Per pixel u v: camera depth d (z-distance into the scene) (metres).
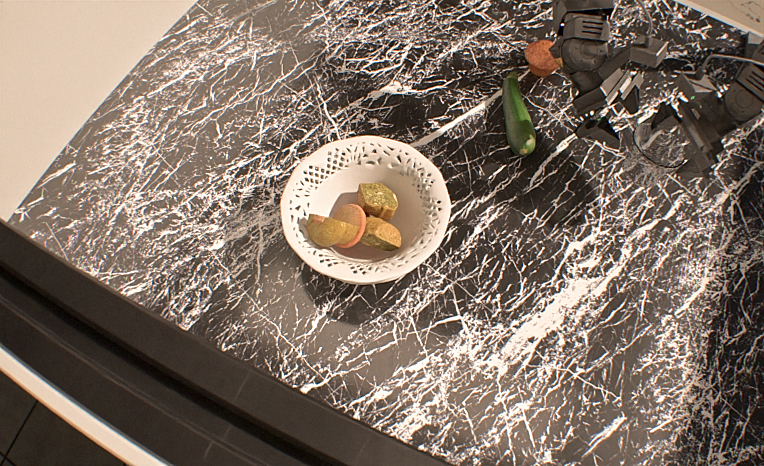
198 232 0.923
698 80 0.728
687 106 0.823
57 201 0.945
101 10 0.935
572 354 0.844
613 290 0.893
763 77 0.701
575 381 0.825
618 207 0.965
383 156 0.887
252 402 0.164
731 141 1.046
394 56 1.113
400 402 0.806
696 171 0.807
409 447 0.160
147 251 0.904
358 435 0.161
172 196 0.953
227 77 1.081
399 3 1.189
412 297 0.881
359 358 0.834
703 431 0.789
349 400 0.805
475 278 0.898
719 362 0.839
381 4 1.186
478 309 0.874
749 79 0.711
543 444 0.782
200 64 1.097
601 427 0.793
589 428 0.792
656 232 0.945
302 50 1.117
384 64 1.102
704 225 0.954
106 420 0.160
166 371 0.169
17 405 1.623
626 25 1.186
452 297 0.882
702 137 0.797
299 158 0.994
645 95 1.089
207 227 0.927
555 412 0.803
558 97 1.076
